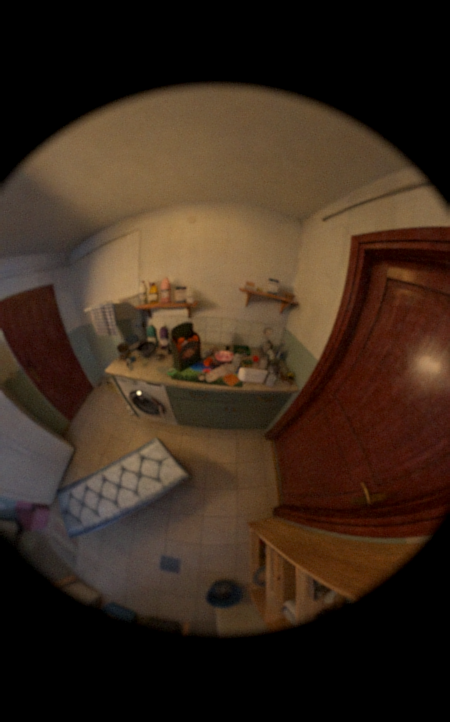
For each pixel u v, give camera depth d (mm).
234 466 1029
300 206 297
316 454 551
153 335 1139
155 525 338
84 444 759
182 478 610
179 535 301
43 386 510
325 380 654
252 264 863
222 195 384
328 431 531
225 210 534
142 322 1179
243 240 725
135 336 1166
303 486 490
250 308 1120
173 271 921
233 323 1214
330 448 451
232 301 1092
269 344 1217
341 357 533
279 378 974
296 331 993
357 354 404
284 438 1066
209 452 1171
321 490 320
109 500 265
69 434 730
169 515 471
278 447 1120
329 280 478
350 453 284
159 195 306
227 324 1223
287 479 719
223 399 998
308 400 790
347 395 454
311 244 512
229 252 810
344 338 465
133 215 459
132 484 452
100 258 680
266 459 1077
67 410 874
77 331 1111
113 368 895
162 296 958
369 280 224
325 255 428
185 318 1198
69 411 911
